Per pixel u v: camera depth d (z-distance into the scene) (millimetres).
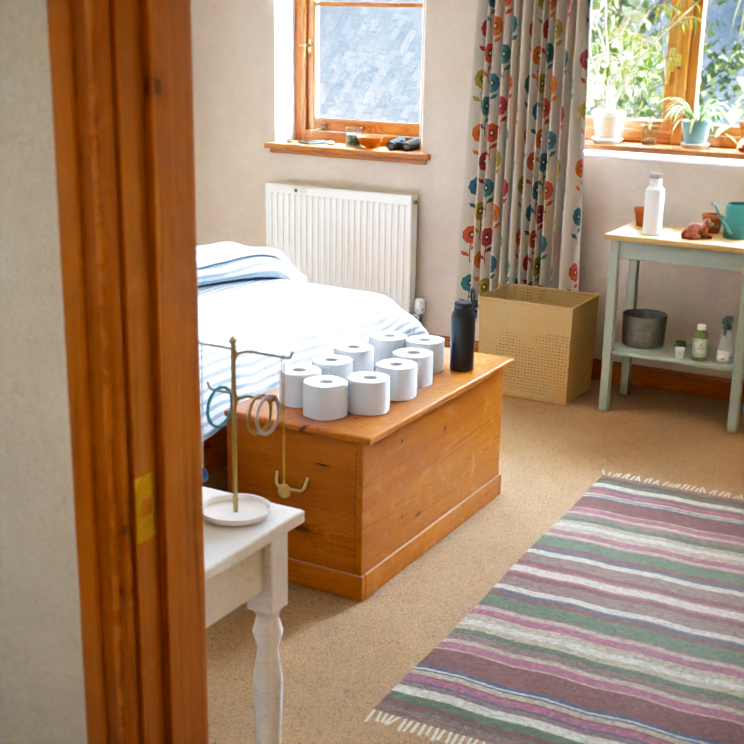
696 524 3914
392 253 5762
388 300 4387
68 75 1261
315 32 5999
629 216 5261
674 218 5169
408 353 3669
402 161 5707
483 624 3238
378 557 3421
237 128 6123
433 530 3702
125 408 1355
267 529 1943
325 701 2867
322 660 3050
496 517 3949
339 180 5911
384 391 3386
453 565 3595
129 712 1454
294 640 3145
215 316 4003
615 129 5252
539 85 5198
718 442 4701
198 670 1549
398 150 5754
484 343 5238
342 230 5862
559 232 5342
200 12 6066
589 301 5165
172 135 1327
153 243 1333
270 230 6058
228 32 6015
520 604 3355
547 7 5138
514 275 5485
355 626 3223
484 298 5182
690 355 4932
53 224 1346
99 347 1339
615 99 5259
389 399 3438
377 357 3842
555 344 5077
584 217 5359
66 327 1346
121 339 1331
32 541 1485
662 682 2972
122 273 1315
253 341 3743
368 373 3453
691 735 2752
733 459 4519
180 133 1355
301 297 4312
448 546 3724
